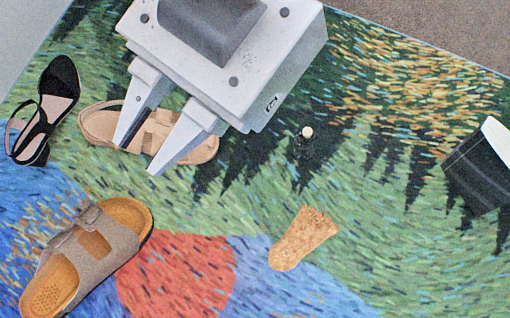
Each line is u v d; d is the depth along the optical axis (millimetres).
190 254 734
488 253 722
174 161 293
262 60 255
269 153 788
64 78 800
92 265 662
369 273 717
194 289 715
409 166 775
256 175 776
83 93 836
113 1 905
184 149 286
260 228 746
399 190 761
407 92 822
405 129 798
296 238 738
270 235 741
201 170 781
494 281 706
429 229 738
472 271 713
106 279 720
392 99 818
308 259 727
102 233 685
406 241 733
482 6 1879
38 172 785
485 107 809
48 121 777
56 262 704
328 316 697
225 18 240
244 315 700
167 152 285
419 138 792
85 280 656
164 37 269
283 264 725
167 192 769
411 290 706
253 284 716
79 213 709
